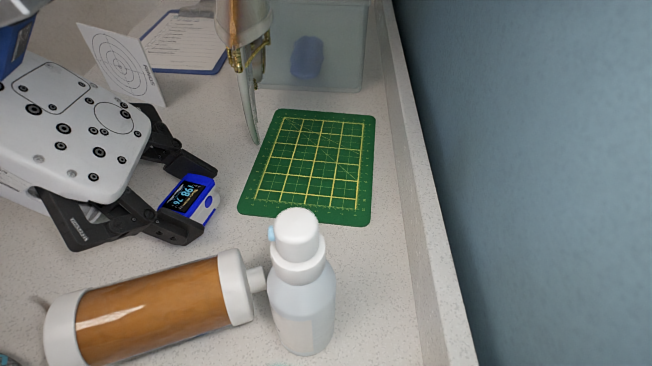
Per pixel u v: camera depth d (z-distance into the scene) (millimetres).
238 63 272
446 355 192
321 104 463
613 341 118
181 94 477
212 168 330
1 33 184
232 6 256
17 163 206
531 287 166
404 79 392
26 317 263
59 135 226
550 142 156
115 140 256
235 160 385
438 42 339
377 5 640
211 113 447
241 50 276
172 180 363
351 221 323
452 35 297
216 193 332
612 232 120
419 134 323
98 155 240
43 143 217
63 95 241
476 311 228
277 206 336
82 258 298
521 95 181
